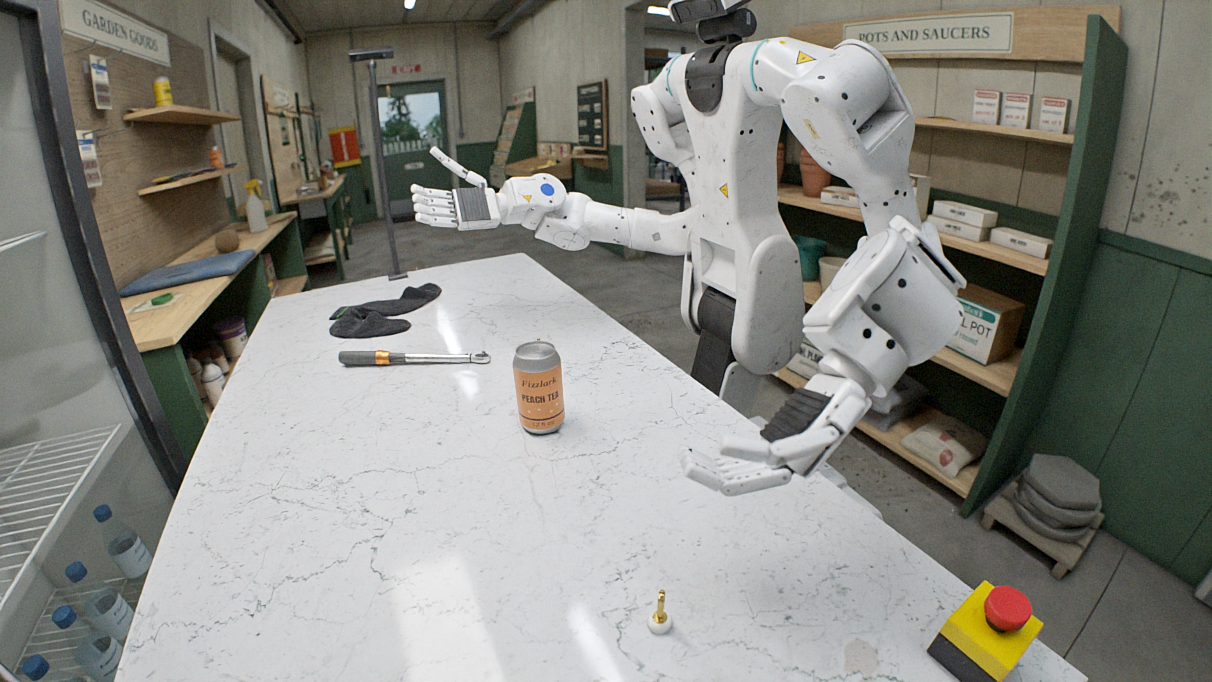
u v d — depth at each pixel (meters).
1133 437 1.147
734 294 0.856
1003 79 1.345
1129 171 1.042
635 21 3.590
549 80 5.335
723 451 0.298
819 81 0.536
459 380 0.828
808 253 2.125
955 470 1.504
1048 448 1.451
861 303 0.357
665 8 6.270
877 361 0.351
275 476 0.578
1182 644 0.795
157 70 1.431
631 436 0.676
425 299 1.191
